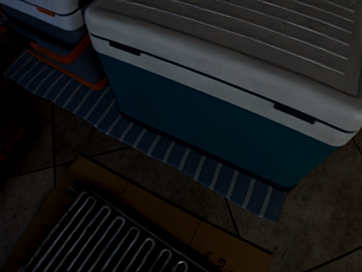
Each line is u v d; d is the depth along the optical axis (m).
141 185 0.719
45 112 0.850
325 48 0.420
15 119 0.807
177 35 0.440
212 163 0.740
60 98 0.869
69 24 0.619
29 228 0.657
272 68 0.398
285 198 0.688
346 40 0.434
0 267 0.613
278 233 0.645
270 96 0.418
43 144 0.790
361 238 0.625
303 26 0.448
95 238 0.645
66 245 0.634
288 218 0.662
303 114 0.409
